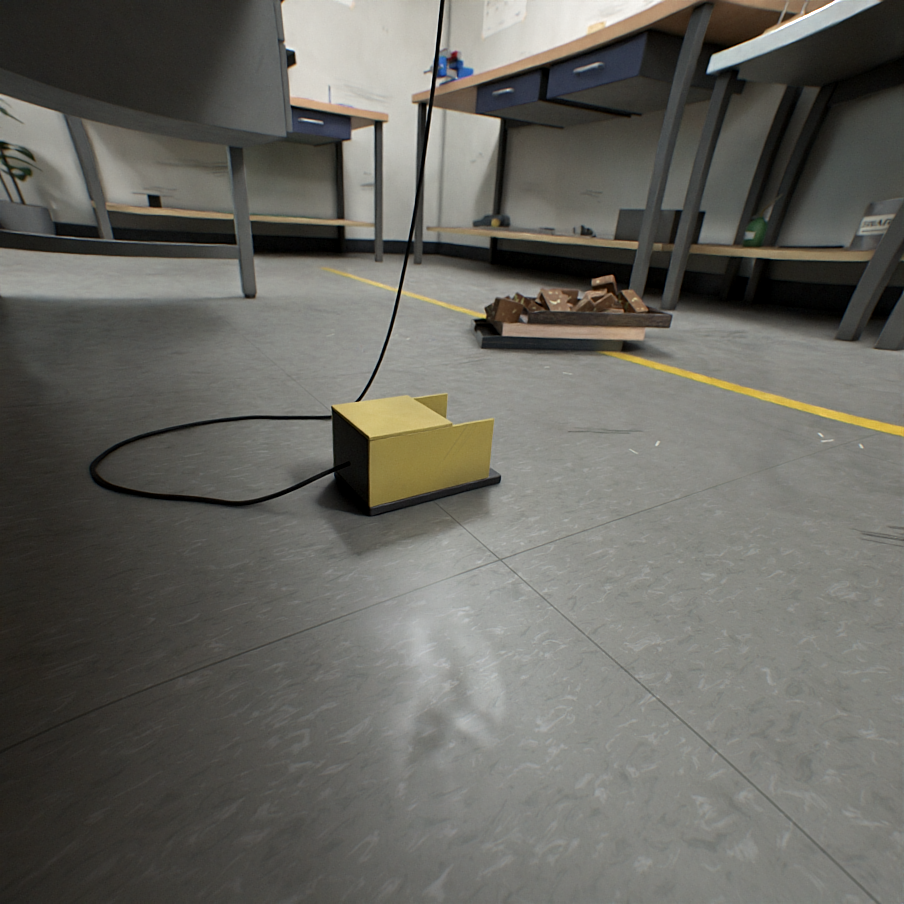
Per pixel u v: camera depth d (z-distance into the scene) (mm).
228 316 1439
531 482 616
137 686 334
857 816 299
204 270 2370
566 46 2082
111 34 1069
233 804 273
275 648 366
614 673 361
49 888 254
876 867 283
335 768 291
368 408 563
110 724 312
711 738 322
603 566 472
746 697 352
